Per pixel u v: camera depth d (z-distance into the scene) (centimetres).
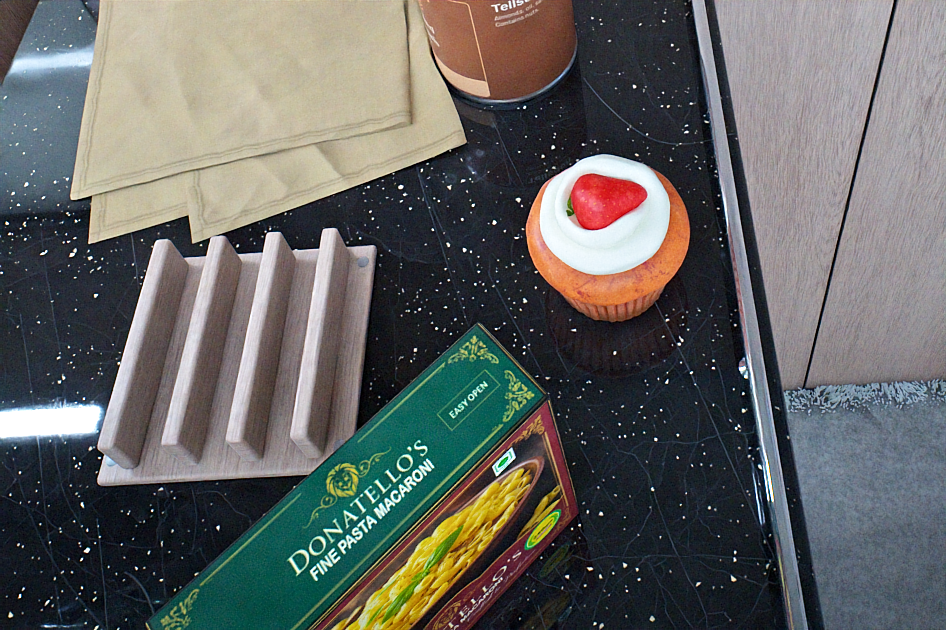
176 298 48.9
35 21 64.7
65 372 48.1
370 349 47.5
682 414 44.2
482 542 35.0
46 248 52.9
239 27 62.2
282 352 47.2
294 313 48.5
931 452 135.3
